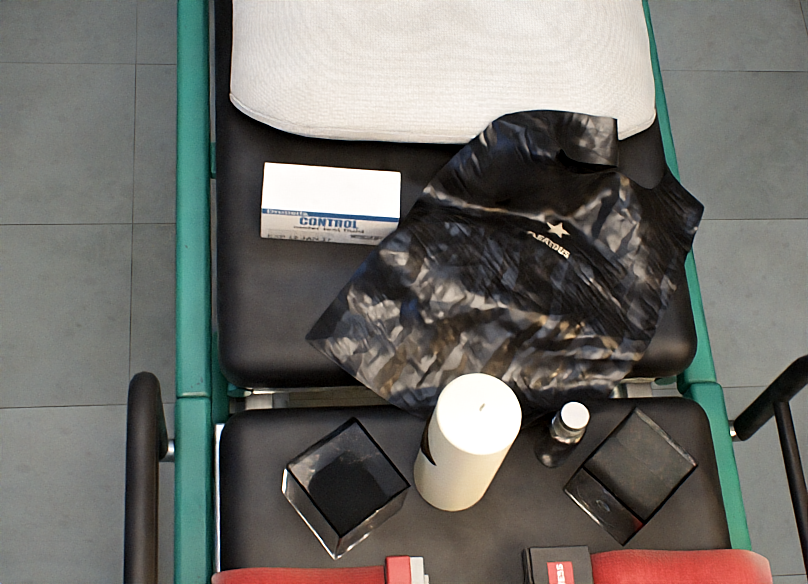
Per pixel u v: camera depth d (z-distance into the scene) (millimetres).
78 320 2006
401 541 1184
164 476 1921
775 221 2259
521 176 1290
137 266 2058
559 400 1272
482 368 1271
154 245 2078
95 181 2112
